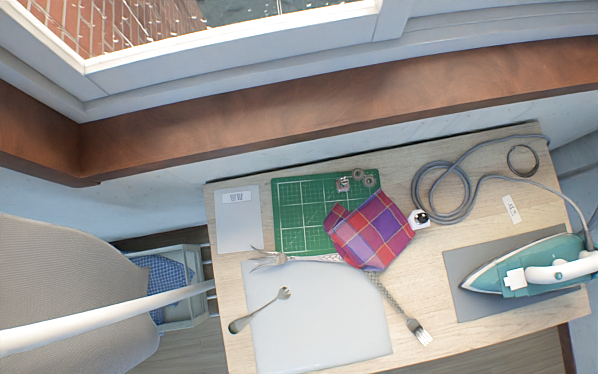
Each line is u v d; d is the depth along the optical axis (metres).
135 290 0.636
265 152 0.635
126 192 0.720
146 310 0.543
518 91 0.550
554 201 0.710
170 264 1.442
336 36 0.505
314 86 0.563
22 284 0.378
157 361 1.417
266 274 0.700
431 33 0.543
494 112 0.656
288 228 0.714
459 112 0.603
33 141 0.445
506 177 0.711
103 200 0.746
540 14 0.543
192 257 1.451
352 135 0.634
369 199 0.719
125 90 0.531
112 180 0.620
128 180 0.640
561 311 0.664
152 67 0.489
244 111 0.558
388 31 0.513
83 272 0.493
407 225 0.693
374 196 0.718
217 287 0.698
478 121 0.698
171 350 1.425
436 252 0.698
